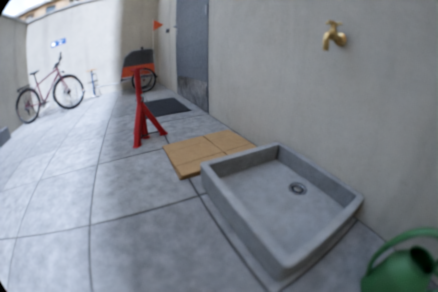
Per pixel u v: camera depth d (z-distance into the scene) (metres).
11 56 1.196
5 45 0.890
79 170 0.846
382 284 0.239
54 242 0.403
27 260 0.267
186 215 0.645
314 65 0.631
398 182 0.405
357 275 0.363
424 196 0.305
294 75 0.744
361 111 0.506
